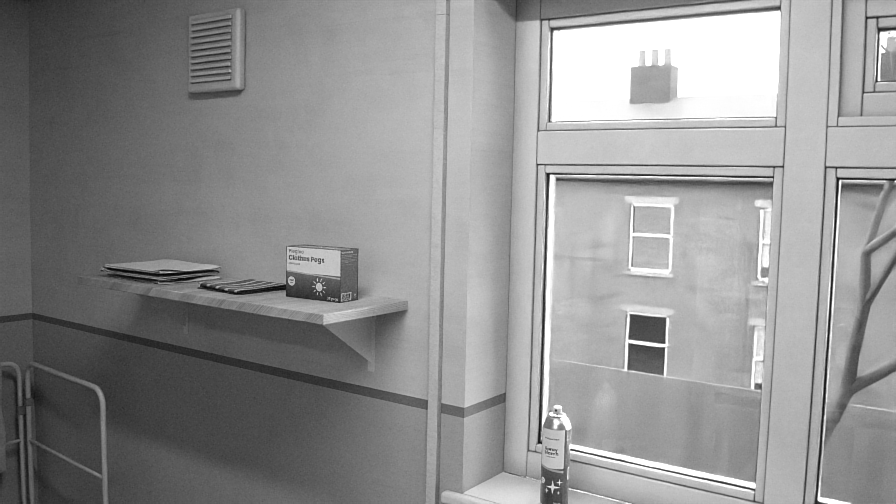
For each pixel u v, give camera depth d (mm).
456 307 1669
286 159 1934
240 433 2085
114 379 2411
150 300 2092
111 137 2355
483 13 1635
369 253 1798
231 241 2065
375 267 1790
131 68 2281
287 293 1750
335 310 1578
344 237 1839
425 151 1694
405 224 1735
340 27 1814
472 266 1661
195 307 2165
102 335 2436
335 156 1842
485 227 1692
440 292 1675
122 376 2385
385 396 1793
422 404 1734
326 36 1840
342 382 1866
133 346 2343
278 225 1962
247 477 2079
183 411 2221
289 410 1974
